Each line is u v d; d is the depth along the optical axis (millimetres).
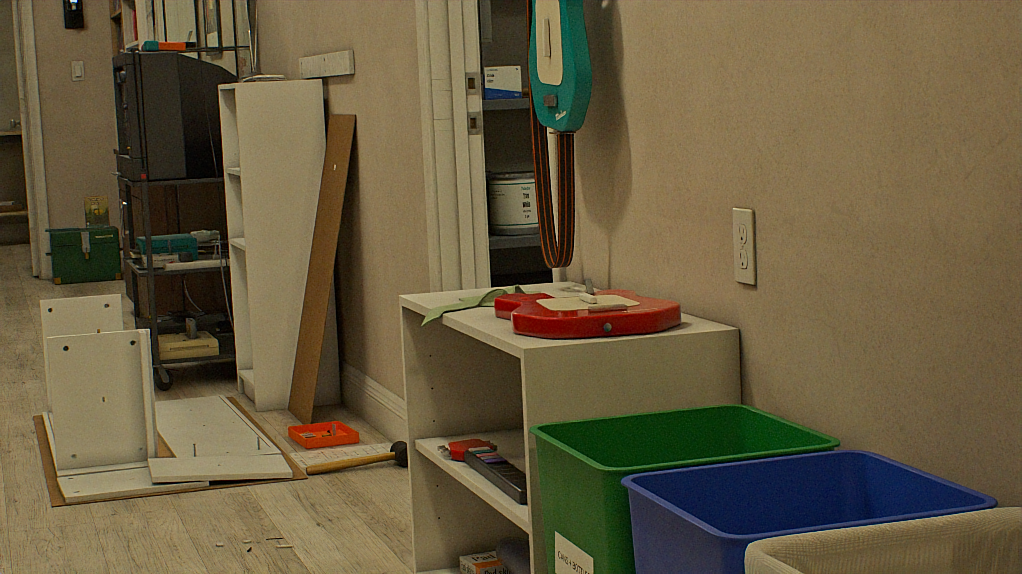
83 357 4816
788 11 2475
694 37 2800
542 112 3282
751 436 2587
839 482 2269
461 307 3106
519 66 5391
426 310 3173
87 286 9918
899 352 2249
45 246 10422
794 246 2515
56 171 10416
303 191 5672
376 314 5242
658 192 3000
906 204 2203
